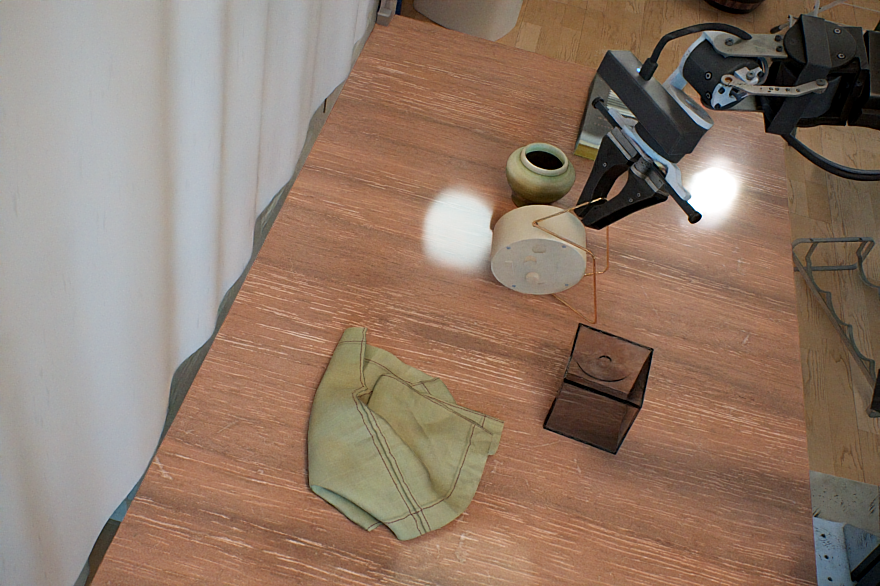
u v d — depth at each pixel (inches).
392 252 42.76
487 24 107.22
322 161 46.14
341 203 44.36
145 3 22.53
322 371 37.58
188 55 27.52
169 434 34.46
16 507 22.99
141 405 30.86
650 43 115.96
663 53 114.89
